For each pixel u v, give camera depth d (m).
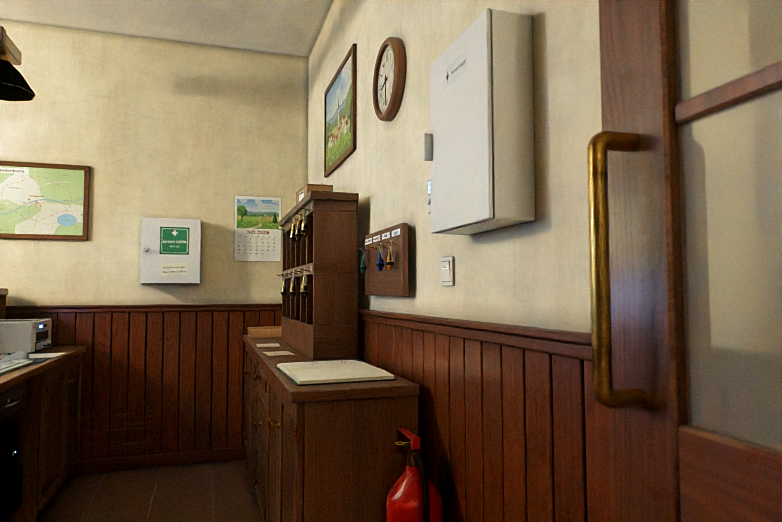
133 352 3.491
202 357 3.612
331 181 3.144
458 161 1.290
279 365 2.014
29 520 2.564
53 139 3.435
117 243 3.513
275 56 3.879
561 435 1.054
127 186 3.548
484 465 1.342
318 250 2.335
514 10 1.275
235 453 3.638
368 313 2.238
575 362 1.017
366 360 2.340
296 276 2.781
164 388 3.534
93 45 3.532
